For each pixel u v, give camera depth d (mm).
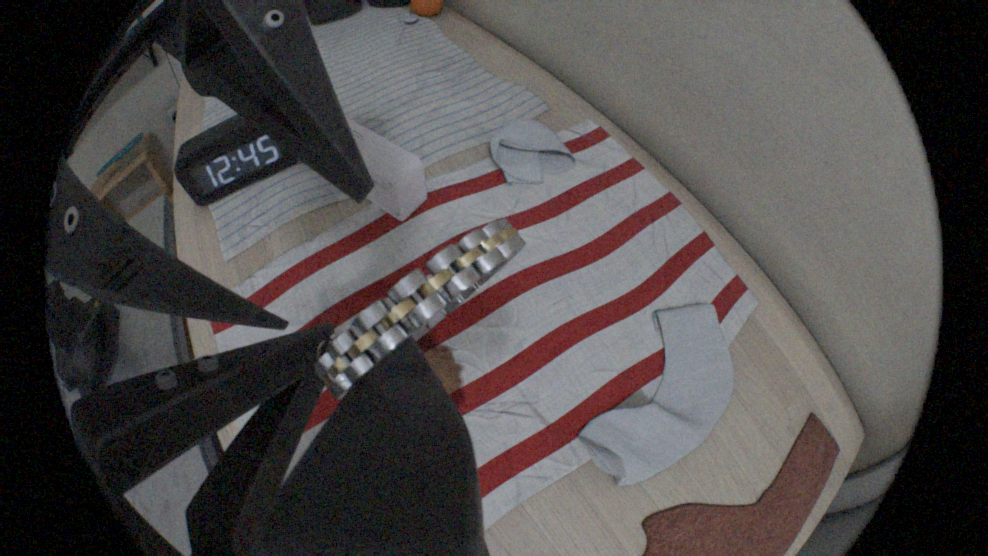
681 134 381
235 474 60
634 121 432
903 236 179
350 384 58
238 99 74
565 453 269
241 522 52
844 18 131
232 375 58
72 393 299
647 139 430
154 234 468
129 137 943
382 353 53
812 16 168
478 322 319
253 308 61
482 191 387
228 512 53
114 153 919
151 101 928
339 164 78
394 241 353
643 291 340
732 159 338
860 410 274
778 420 280
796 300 335
